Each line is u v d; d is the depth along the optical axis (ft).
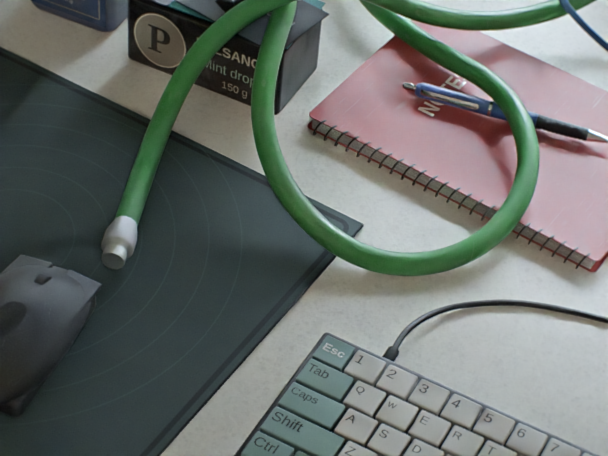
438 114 3.215
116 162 3.082
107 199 3.006
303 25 3.140
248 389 2.712
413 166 3.096
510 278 2.949
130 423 2.626
